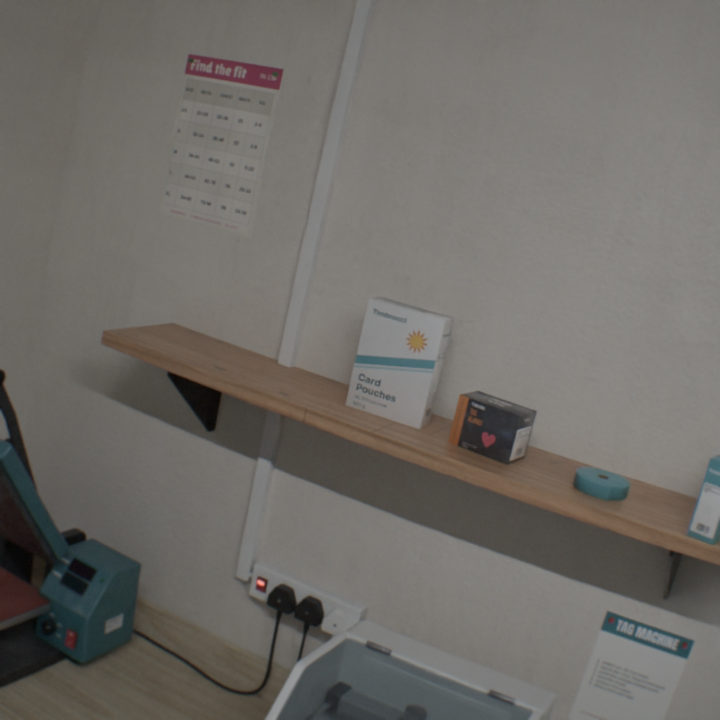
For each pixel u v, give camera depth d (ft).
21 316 6.356
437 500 5.391
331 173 5.540
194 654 5.979
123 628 5.746
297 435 5.722
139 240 6.147
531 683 5.188
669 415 4.899
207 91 5.927
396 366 5.057
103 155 6.259
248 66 5.812
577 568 5.088
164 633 6.068
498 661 5.262
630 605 4.977
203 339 5.820
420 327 5.009
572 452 5.096
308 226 5.598
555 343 5.126
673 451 4.892
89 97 6.307
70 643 5.426
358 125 5.543
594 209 5.038
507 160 5.213
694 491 4.850
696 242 4.839
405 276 5.445
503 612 5.249
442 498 5.379
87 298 6.326
